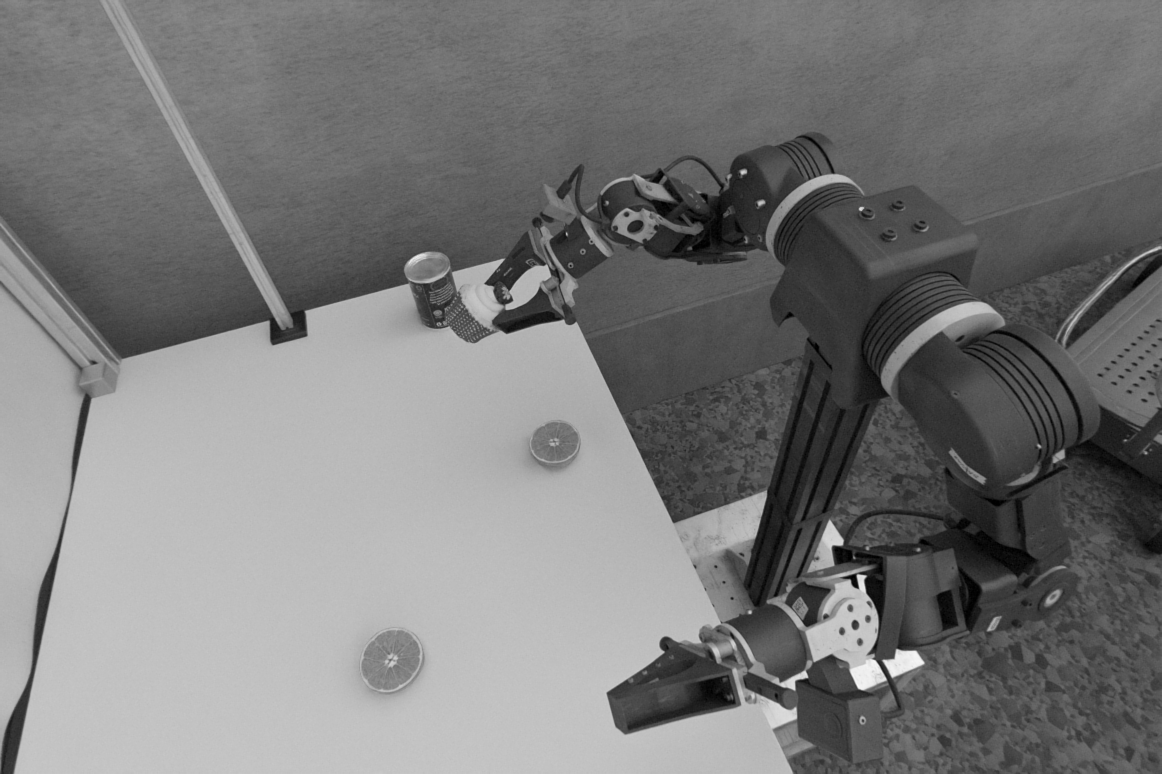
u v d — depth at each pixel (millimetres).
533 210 1413
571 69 1227
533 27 1152
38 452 930
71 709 769
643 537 876
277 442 1010
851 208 580
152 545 905
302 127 1134
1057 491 551
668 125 1381
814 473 784
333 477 963
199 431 1032
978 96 1622
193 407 1065
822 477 799
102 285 1202
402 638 773
